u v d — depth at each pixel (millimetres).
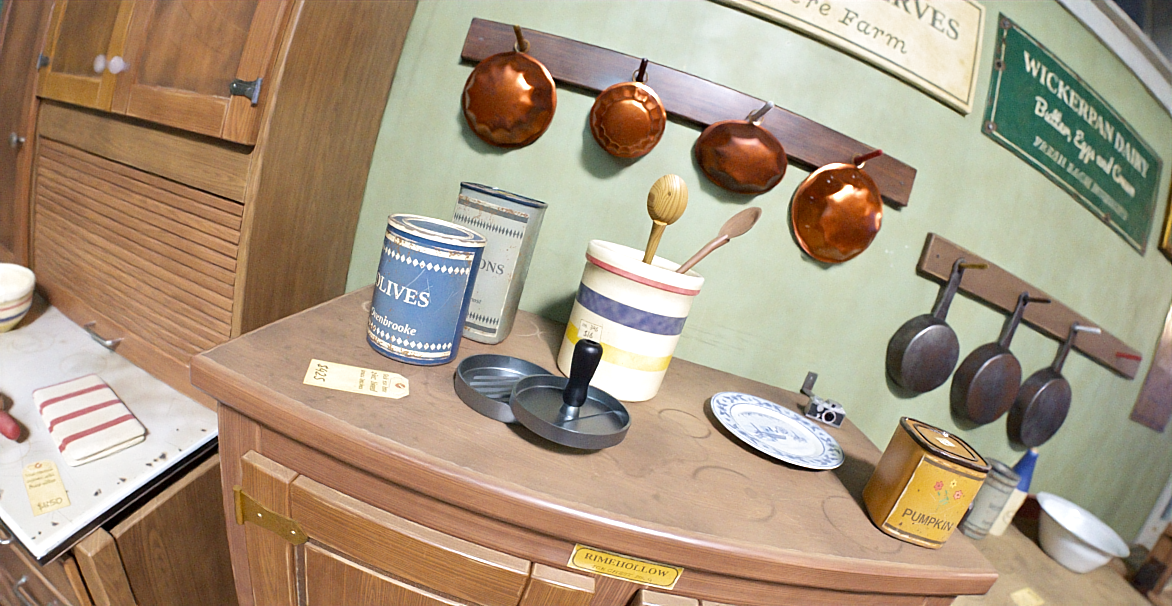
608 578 365
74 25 461
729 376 788
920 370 764
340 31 553
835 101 729
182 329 566
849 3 672
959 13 645
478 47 739
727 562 330
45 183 544
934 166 732
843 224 699
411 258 448
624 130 677
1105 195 680
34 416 372
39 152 536
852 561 332
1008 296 744
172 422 523
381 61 690
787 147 734
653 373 556
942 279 754
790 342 823
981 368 749
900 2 658
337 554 370
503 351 600
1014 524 781
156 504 424
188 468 526
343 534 355
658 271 509
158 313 568
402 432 357
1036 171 704
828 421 667
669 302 527
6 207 546
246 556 407
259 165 500
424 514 366
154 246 543
